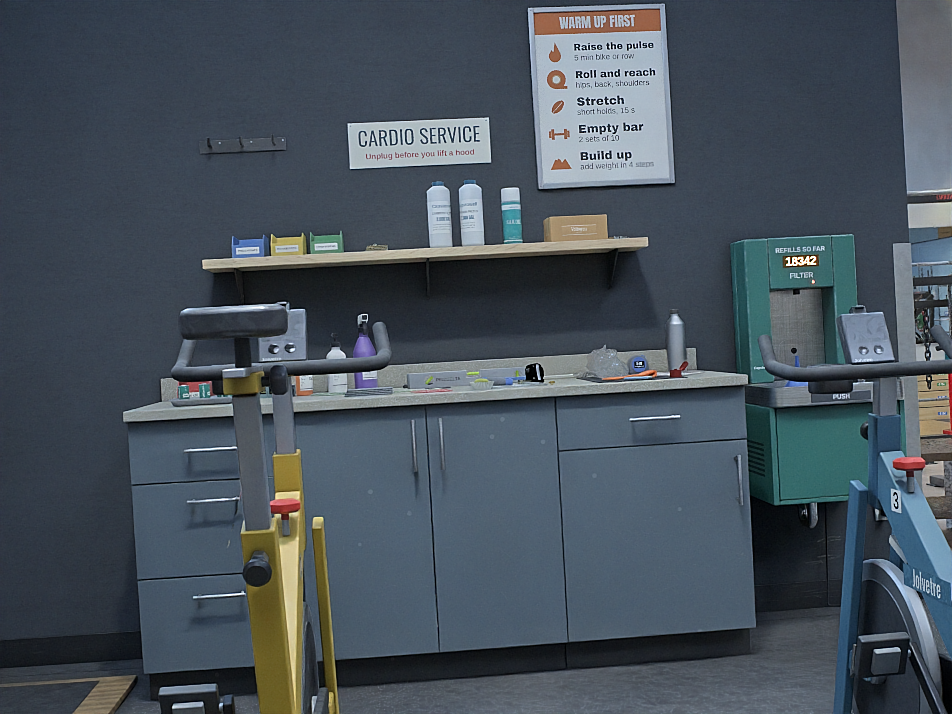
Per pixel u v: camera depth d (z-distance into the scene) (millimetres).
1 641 4008
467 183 3975
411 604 3542
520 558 3566
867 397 3745
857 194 4221
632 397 3585
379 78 4083
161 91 4027
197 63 4035
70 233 4010
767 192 4195
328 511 3519
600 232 3983
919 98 15253
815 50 4201
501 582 3562
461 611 3554
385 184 4090
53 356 4012
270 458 3504
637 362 4060
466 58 4106
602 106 4135
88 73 4007
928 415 10969
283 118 4060
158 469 3479
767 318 4028
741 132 4185
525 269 4132
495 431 3554
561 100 4124
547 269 4138
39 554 4017
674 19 4160
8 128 3989
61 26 3997
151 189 4029
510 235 3985
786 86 4195
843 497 3780
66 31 3999
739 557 3618
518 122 4123
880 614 2461
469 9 4104
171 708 1878
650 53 4146
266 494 1766
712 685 3395
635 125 4145
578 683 3492
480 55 4109
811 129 4204
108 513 4034
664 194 4166
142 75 4021
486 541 3557
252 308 1628
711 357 4188
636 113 4145
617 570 3589
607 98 4136
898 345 4237
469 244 3961
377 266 4092
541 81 4118
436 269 4108
